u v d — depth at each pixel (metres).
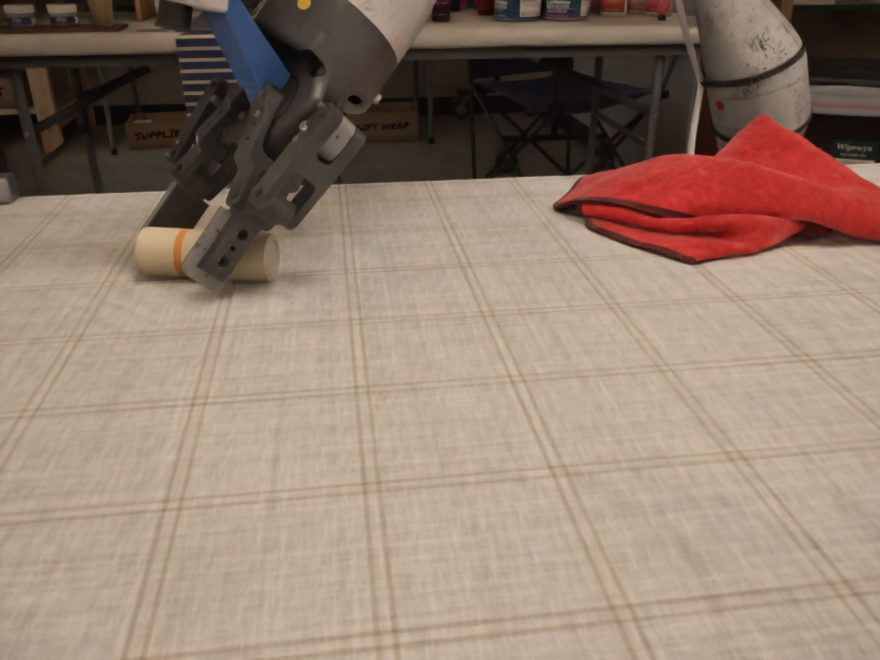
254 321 0.370
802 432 0.287
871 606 0.212
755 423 0.292
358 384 0.318
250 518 0.244
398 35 0.405
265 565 0.226
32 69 3.617
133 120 4.024
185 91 1.782
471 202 0.538
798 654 0.198
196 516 0.245
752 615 0.209
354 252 0.452
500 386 0.316
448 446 0.279
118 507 0.249
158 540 0.235
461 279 0.416
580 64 3.920
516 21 1.958
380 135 3.983
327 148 0.367
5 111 3.716
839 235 0.478
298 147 0.362
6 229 0.489
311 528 0.240
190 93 1.785
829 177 0.493
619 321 0.370
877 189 0.481
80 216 0.512
